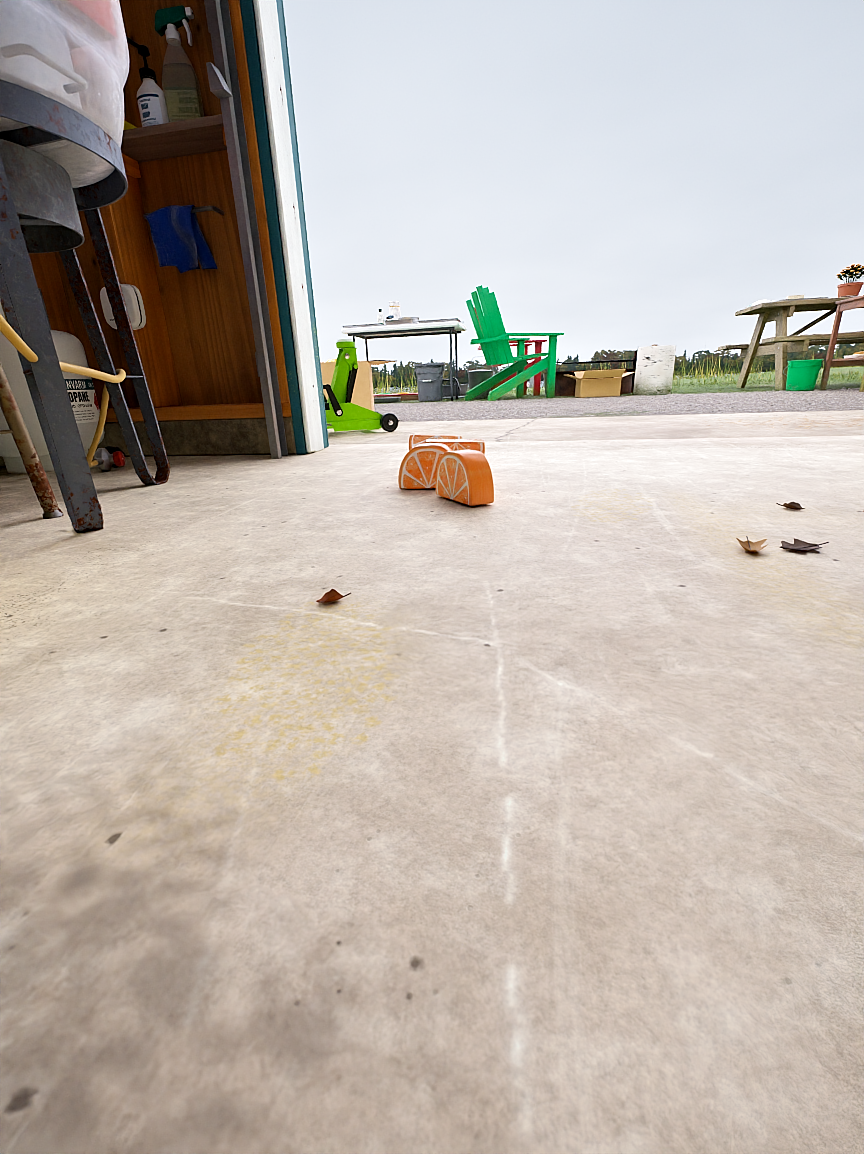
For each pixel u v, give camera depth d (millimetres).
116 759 282
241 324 1578
